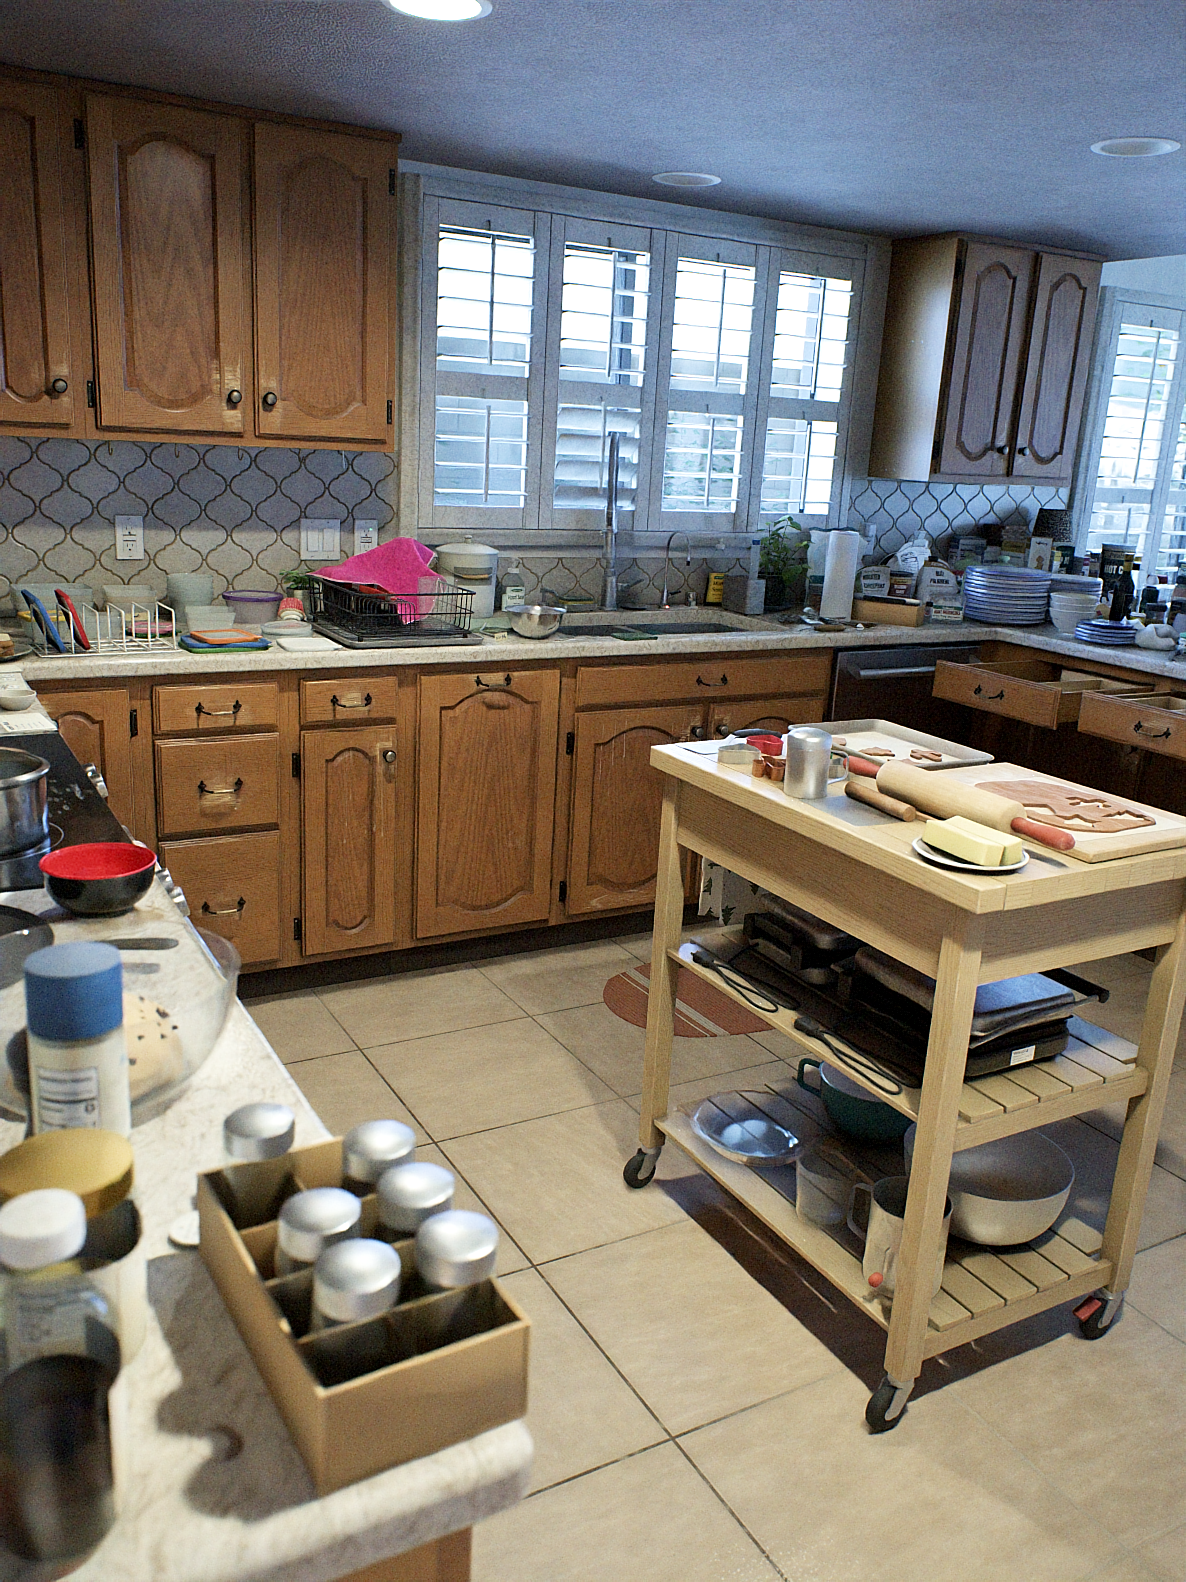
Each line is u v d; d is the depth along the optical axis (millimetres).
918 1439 1952
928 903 1807
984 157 3063
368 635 3118
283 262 3078
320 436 3231
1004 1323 2048
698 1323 2181
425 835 3322
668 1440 1923
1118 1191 2140
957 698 3804
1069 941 1873
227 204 2978
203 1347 760
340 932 3276
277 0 2198
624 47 2354
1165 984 2026
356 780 3189
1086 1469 1912
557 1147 2693
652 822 3677
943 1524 1800
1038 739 4062
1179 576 4098
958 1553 1754
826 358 4410
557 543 3961
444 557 3664
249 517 3503
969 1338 2011
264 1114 810
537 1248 2357
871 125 2820
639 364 3955
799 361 4184
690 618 4153
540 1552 1719
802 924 2287
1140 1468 1920
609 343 3814
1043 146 2923
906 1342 1915
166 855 2997
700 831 2291
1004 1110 1908
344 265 3146
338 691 3102
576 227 3718
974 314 4170
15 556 3239
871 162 3184
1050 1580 1719
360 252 3160
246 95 2865
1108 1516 1829
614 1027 3253
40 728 2181
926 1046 2007
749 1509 1807
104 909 1363
